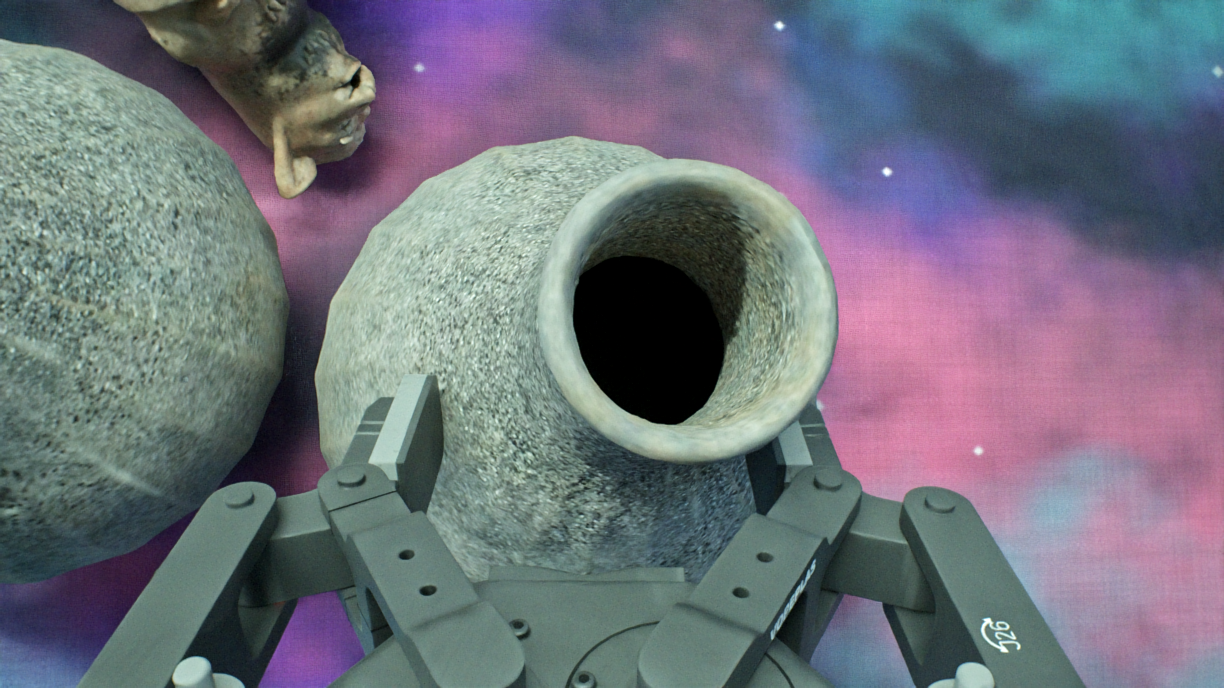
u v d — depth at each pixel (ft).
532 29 1.228
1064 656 0.419
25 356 0.637
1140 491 1.315
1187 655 1.303
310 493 0.555
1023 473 1.286
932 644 0.479
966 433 1.278
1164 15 1.403
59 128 0.694
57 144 0.680
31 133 0.670
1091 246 1.341
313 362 1.138
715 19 1.275
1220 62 1.413
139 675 0.408
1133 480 1.315
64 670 1.057
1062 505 1.292
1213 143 1.396
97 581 1.072
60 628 1.060
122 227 0.698
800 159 1.276
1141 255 1.354
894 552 0.521
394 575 0.443
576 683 0.403
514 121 1.212
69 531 0.740
